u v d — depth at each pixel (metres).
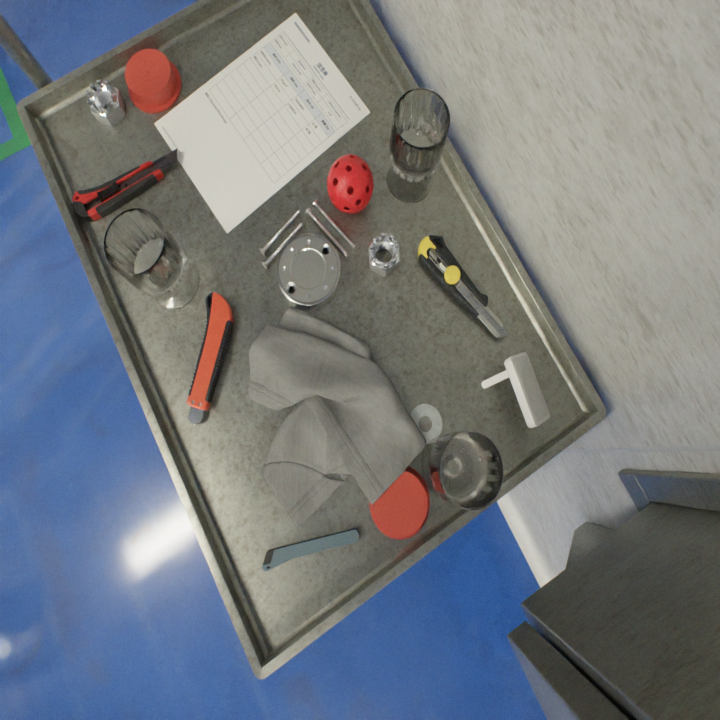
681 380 0.479
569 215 0.530
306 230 0.656
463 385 0.622
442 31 0.606
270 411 0.612
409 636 1.229
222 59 0.701
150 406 0.585
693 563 0.449
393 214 0.663
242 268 0.645
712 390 0.447
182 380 0.617
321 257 0.628
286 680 1.206
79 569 1.244
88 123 0.680
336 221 0.659
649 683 0.356
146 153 0.673
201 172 0.669
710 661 0.340
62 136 0.676
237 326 0.631
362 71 0.702
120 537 1.260
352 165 0.597
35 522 1.263
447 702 1.203
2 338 1.348
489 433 0.612
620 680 0.376
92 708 1.188
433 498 0.596
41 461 1.291
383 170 0.674
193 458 0.600
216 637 1.221
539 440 0.611
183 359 0.622
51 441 1.301
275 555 0.571
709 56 0.321
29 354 1.342
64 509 1.270
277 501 0.593
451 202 0.667
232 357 0.624
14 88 1.488
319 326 0.617
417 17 0.647
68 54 1.512
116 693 1.195
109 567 1.246
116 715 1.186
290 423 0.586
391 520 0.567
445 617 1.238
